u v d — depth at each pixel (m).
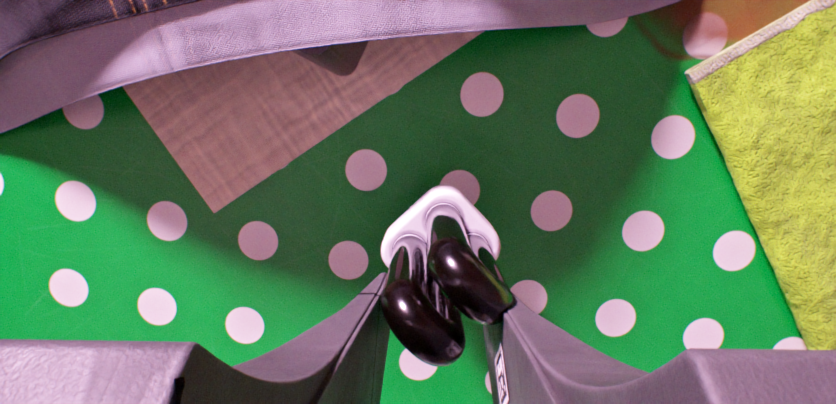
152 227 0.209
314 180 0.204
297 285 0.213
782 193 0.191
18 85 0.174
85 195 0.207
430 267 0.112
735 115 0.186
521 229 0.206
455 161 0.201
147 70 0.147
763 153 0.187
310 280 0.212
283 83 0.195
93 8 0.139
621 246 0.206
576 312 0.212
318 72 0.193
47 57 0.156
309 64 0.193
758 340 0.213
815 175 0.191
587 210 0.203
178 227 0.209
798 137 0.187
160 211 0.208
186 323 0.217
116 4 0.138
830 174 0.190
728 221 0.203
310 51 0.140
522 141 0.199
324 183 0.204
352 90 0.194
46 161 0.205
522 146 0.199
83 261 0.213
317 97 0.195
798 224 0.193
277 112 0.197
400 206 0.205
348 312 0.108
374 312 0.116
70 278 0.214
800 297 0.198
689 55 0.190
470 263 0.107
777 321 0.211
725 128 0.186
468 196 0.203
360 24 0.138
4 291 0.216
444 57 0.192
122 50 0.146
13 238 0.211
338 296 0.213
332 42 0.139
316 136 0.199
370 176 0.203
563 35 0.190
